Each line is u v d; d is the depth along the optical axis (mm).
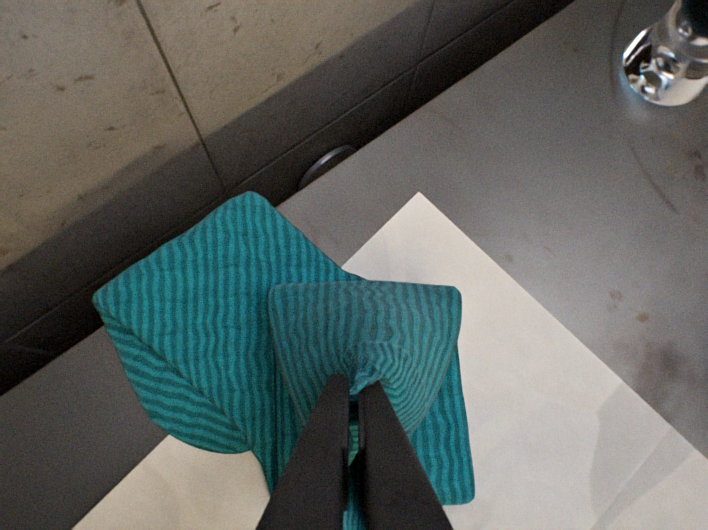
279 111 412
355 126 531
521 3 546
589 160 274
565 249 263
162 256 234
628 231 267
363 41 406
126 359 236
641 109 282
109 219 383
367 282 219
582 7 293
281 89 388
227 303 237
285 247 247
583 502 237
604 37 290
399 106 563
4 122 255
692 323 259
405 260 256
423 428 231
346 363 161
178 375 235
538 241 263
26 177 294
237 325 237
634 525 237
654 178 274
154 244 461
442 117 275
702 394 252
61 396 236
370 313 180
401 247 258
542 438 242
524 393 246
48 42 235
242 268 241
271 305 219
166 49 283
